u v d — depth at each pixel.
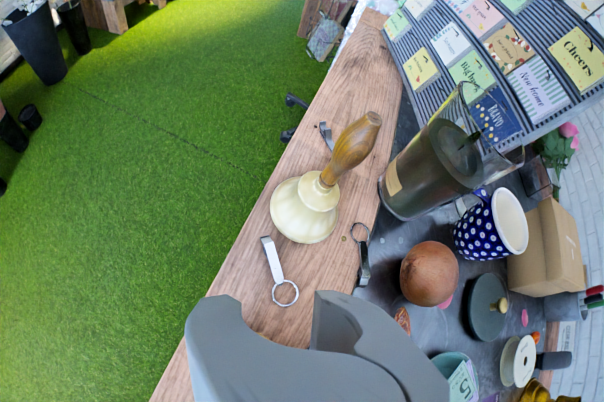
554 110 0.168
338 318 0.111
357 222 0.295
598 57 0.095
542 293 0.272
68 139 1.227
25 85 1.327
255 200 1.284
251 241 0.268
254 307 0.241
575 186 0.751
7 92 1.274
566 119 0.158
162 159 1.285
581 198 0.693
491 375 0.235
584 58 0.114
